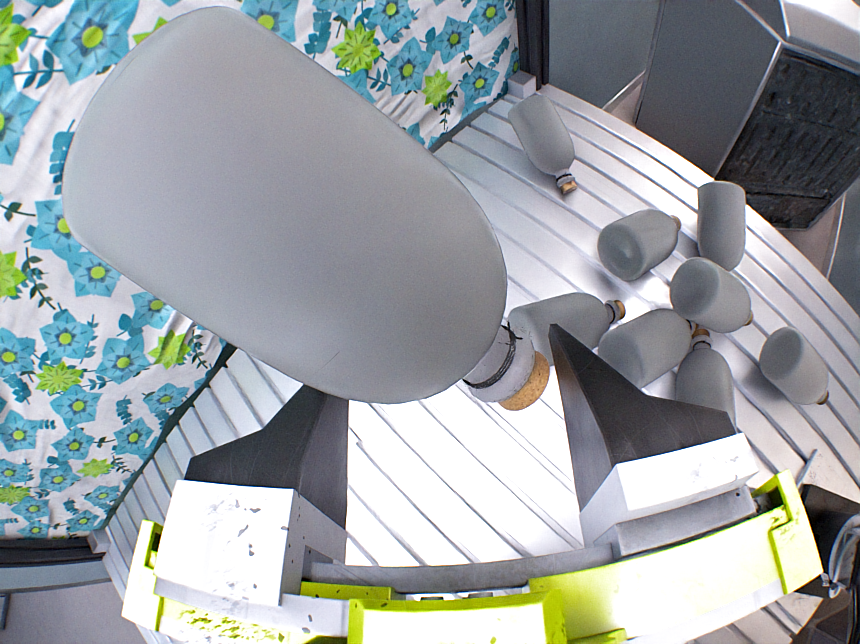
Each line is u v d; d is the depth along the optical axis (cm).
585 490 9.2
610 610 5.7
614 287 44.3
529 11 42.4
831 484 27.4
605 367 10.0
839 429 30.0
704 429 7.4
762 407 35.0
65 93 16.5
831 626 37.1
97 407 39.0
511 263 48.2
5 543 26.9
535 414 41.8
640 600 5.7
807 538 5.0
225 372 52.6
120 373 38.8
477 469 41.2
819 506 26.2
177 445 50.7
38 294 24.4
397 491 42.3
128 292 34.8
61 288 26.8
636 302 43.0
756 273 39.9
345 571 7.6
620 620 5.5
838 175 68.8
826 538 21.8
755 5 40.5
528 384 12.3
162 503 48.1
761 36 43.4
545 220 49.1
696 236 43.7
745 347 37.7
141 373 41.8
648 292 43.0
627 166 50.2
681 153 101.1
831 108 47.6
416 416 44.7
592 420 8.6
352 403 46.8
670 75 91.4
